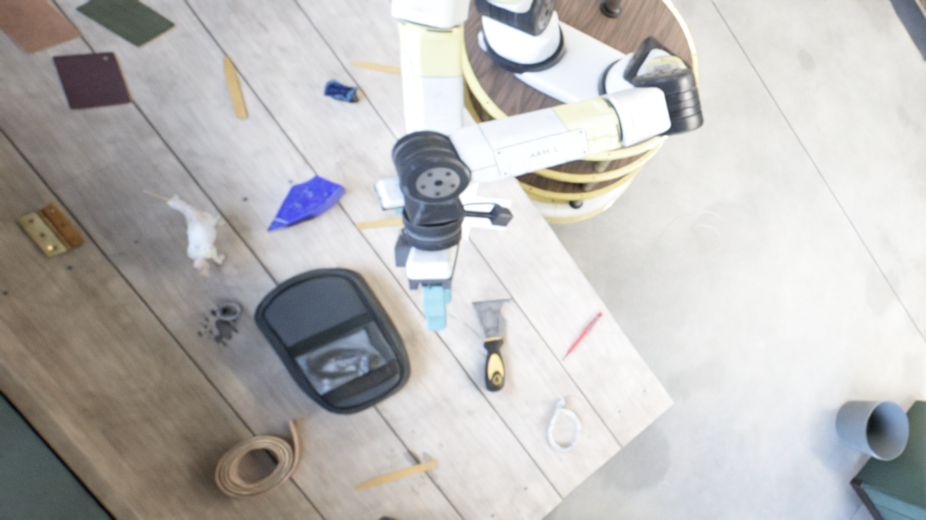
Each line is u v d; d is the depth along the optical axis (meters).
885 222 2.942
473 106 1.405
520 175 1.635
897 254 2.937
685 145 2.418
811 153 2.779
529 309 1.211
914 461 2.354
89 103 0.926
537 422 1.172
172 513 0.878
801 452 2.389
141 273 0.917
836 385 2.557
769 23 2.820
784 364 2.439
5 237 0.851
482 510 1.089
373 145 1.126
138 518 0.813
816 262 2.649
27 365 0.815
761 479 2.267
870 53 3.167
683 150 2.407
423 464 1.053
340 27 1.140
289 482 0.956
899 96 3.217
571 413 1.199
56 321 0.859
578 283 1.276
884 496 2.283
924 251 3.048
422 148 0.653
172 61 0.994
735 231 2.455
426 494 1.049
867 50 3.159
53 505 0.733
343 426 1.008
